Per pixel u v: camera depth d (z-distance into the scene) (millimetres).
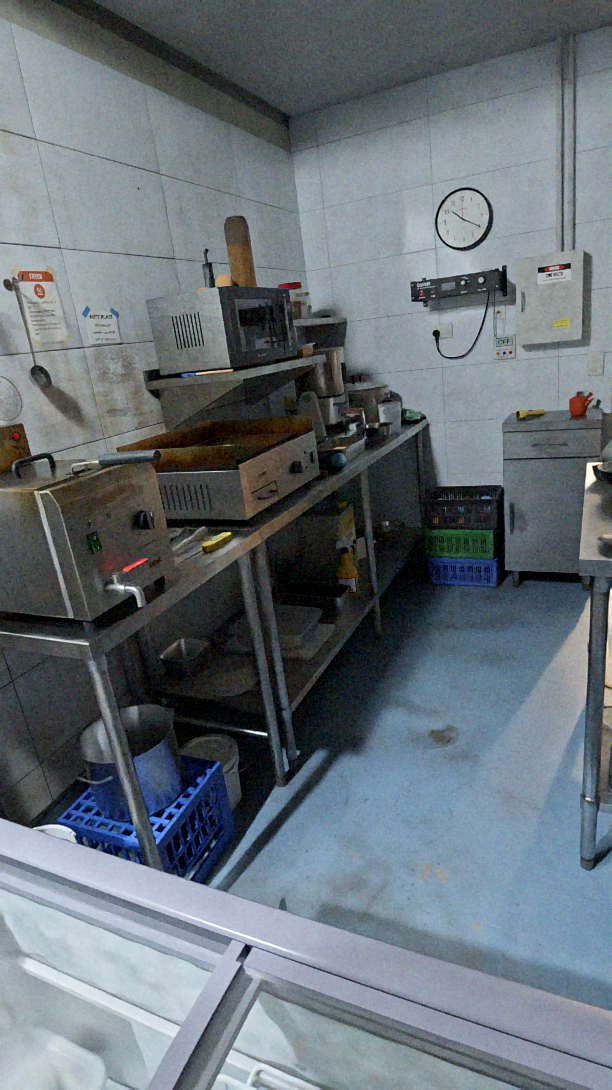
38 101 1766
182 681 2278
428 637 2879
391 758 2099
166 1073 509
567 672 2457
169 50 2278
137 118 2148
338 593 2726
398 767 2051
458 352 3248
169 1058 519
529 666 2535
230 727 2032
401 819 1830
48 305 1831
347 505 3062
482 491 3412
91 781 1493
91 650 1179
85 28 1918
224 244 2680
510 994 533
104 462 1208
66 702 1953
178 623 2476
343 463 2390
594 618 1331
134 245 2163
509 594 3209
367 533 2721
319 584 2756
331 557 2980
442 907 1533
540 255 2828
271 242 3060
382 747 2160
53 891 727
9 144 1686
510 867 1620
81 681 2009
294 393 3326
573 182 2770
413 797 1911
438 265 3133
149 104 2201
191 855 1797
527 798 1845
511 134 2799
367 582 2960
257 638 1833
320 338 3416
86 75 1926
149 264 2239
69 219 1893
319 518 2926
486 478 3429
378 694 2480
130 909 689
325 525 2928
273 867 1719
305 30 2269
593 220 2791
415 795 1918
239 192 2773
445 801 1877
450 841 1728
